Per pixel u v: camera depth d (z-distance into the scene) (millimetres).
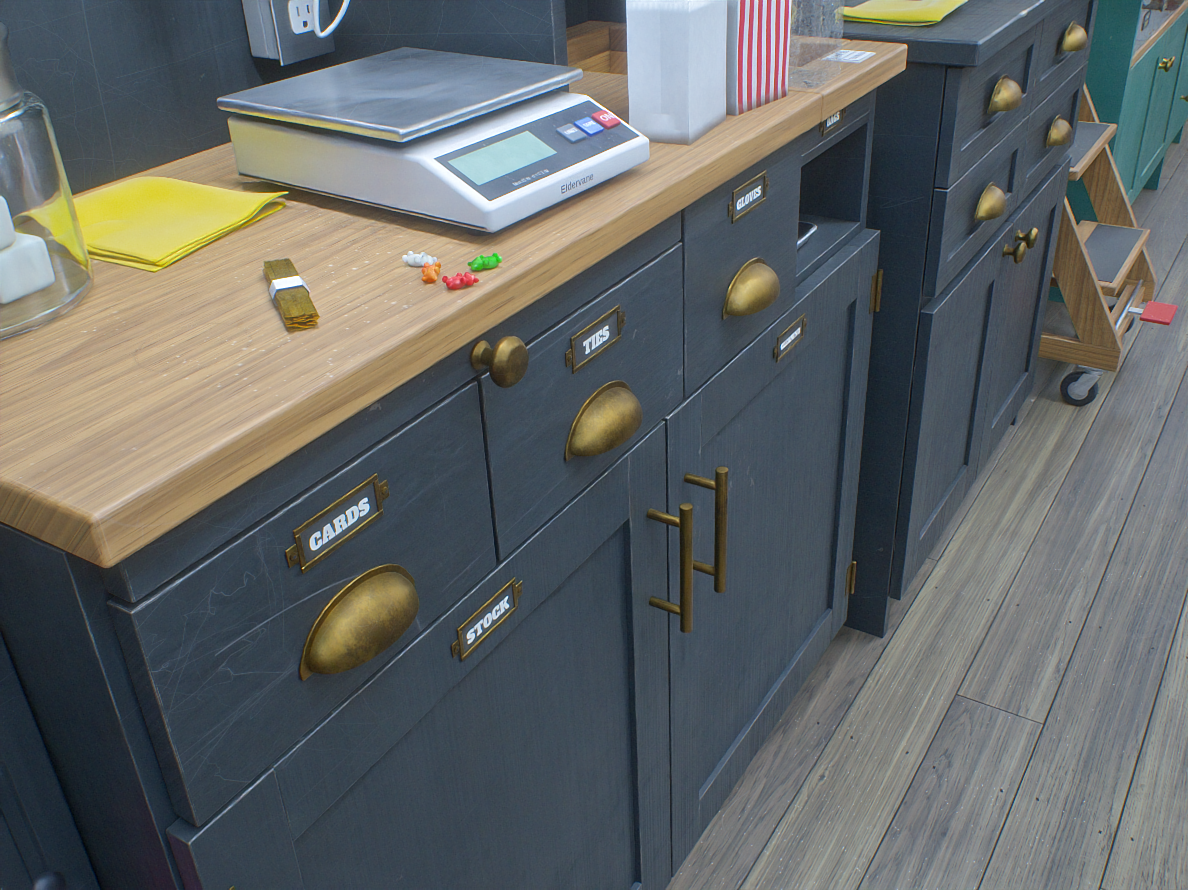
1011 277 1906
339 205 882
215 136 1047
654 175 914
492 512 821
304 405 611
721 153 964
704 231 997
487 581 832
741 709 1425
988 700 1698
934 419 1715
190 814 634
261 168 898
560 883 1087
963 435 1920
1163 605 1869
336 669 680
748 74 1057
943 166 1436
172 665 591
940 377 1684
